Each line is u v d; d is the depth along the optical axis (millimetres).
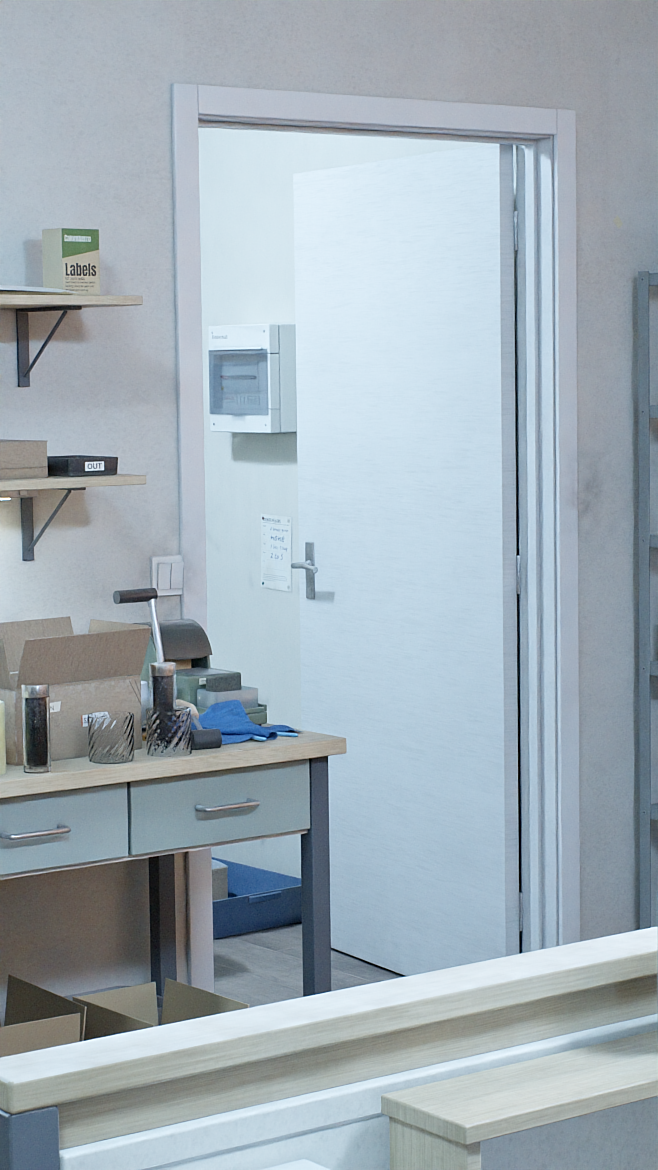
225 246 7110
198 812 4415
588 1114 2010
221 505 7208
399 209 6073
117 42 4925
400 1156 1859
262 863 7153
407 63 5358
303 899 4604
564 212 5633
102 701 4396
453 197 5866
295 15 5176
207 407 7235
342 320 6336
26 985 4606
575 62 5644
